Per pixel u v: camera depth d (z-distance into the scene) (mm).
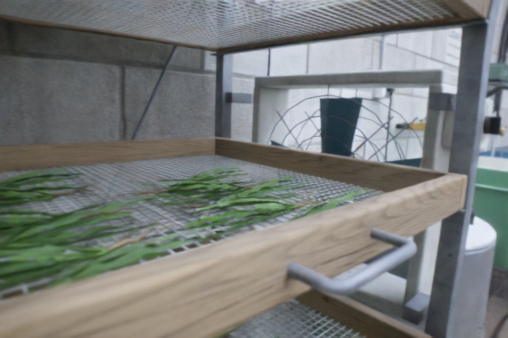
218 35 626
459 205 435
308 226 226
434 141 531
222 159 750
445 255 472
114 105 723
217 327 180
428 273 585
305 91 1123
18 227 278
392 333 512
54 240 254
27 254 208
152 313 152
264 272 198
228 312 183
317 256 232
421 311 508
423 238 554
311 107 1155
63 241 258
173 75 803
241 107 952
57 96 647
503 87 2357
